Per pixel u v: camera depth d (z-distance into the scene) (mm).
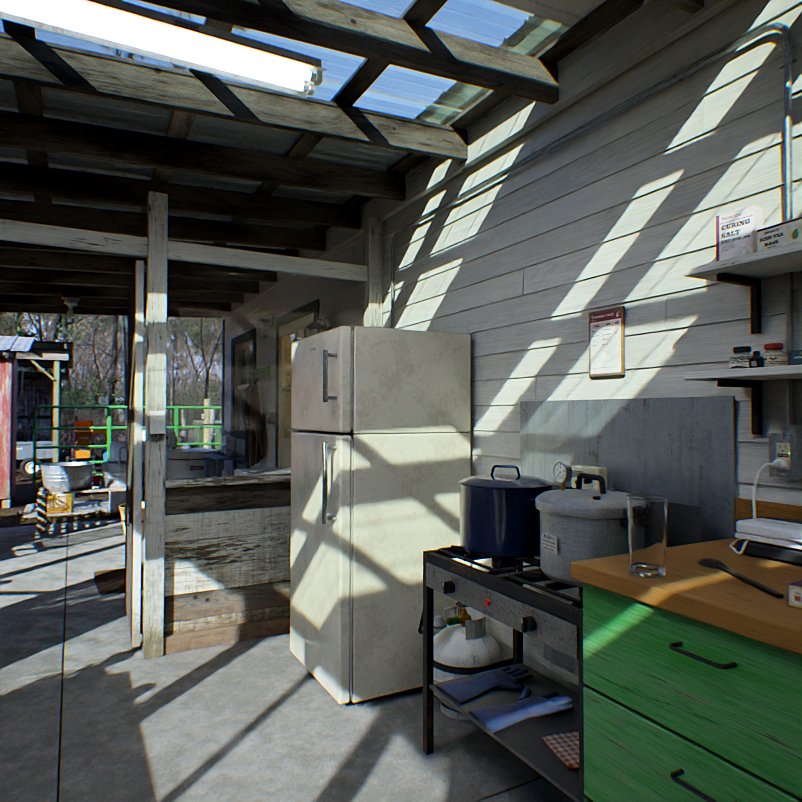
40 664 3032
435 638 2582
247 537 3393
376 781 2071
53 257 4740
